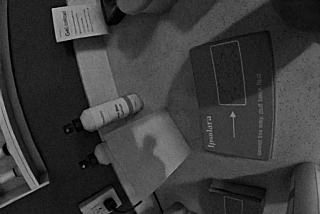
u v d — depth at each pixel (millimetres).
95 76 356
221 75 152
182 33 202
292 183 121
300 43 102
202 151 255
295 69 116
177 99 256
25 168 196
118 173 396
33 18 239
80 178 334
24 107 245
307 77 108
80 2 307
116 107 281
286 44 114
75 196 317
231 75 144
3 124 172
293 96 126
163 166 209
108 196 366
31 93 257
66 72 318
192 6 173
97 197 344
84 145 351
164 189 411
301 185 105
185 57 214
